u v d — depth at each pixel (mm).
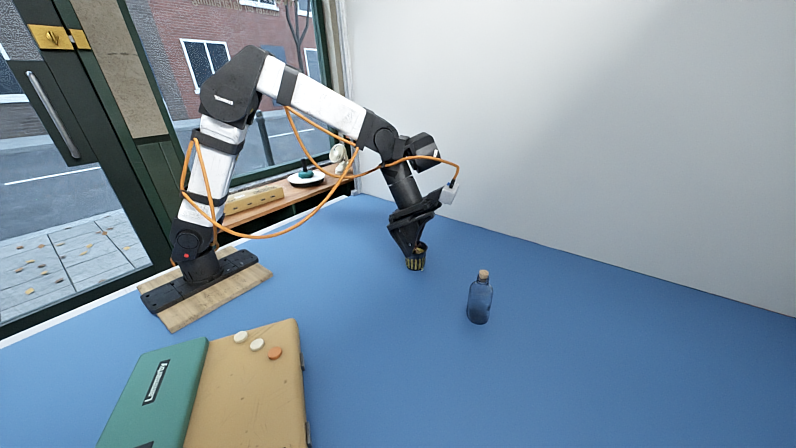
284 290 568
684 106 470
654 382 390
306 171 1982
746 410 356
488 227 780
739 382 388
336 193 2232
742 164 456
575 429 339
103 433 293
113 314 515
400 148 509
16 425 351
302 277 604
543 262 641
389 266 635
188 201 464
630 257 602
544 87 576
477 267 628
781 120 417
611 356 426
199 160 438
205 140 445
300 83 446
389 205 934
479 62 631
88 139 1269
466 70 654
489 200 747
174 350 381
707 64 438
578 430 338
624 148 538
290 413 322
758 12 393
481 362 420
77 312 525
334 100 469
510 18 566
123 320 502
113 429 296
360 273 614
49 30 1095
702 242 523
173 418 304
